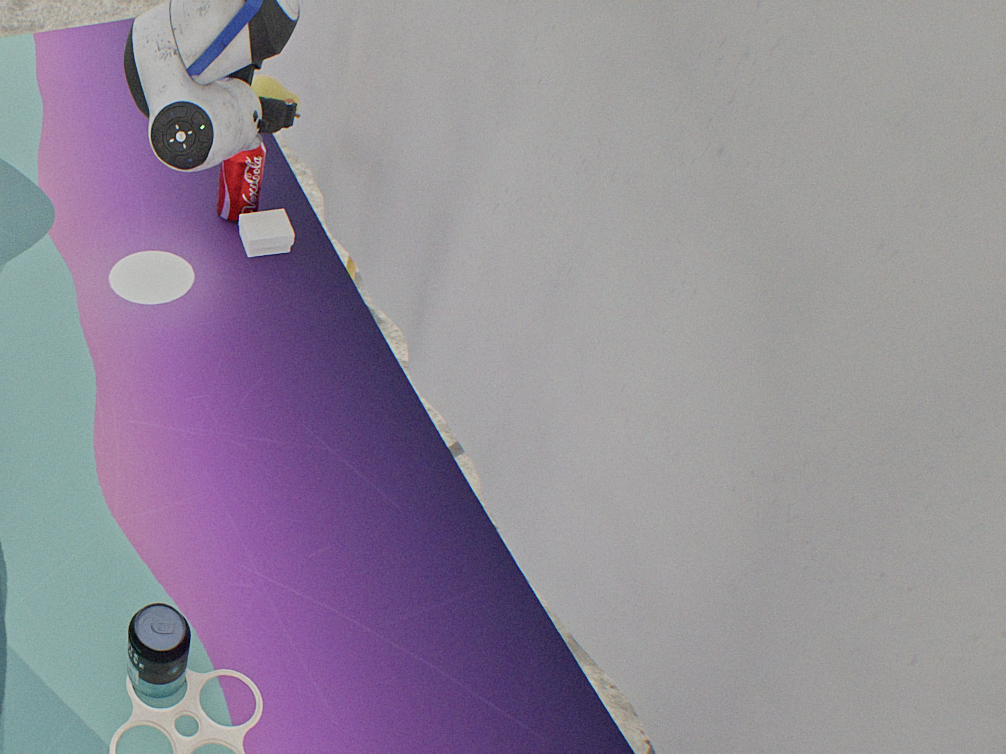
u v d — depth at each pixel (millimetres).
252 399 1202
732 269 699
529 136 911
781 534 710
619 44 793
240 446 1150
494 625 965
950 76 563
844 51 608
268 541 1053
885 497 627
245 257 1396
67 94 1766
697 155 716
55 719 934
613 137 809
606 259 819
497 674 931
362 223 1320
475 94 1006
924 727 631
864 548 643
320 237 1411
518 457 986
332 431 1154
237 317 1309
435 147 1100
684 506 783
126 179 1563
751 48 668
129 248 1437
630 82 786
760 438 708
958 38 558
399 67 1164
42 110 1736
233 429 1170
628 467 829
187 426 1180
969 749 610
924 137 578
